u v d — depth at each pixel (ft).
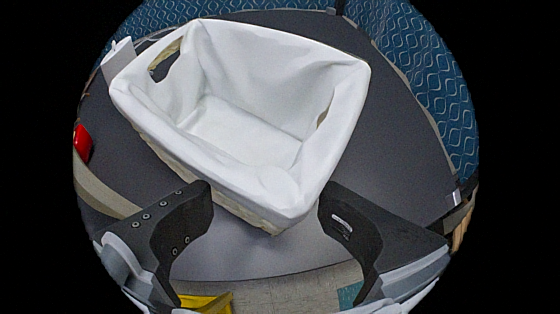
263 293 2.410
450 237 2.174
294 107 0.744
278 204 0.296
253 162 0.811
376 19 1.363
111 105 1.044
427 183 0.822
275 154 0.813
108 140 0.891
